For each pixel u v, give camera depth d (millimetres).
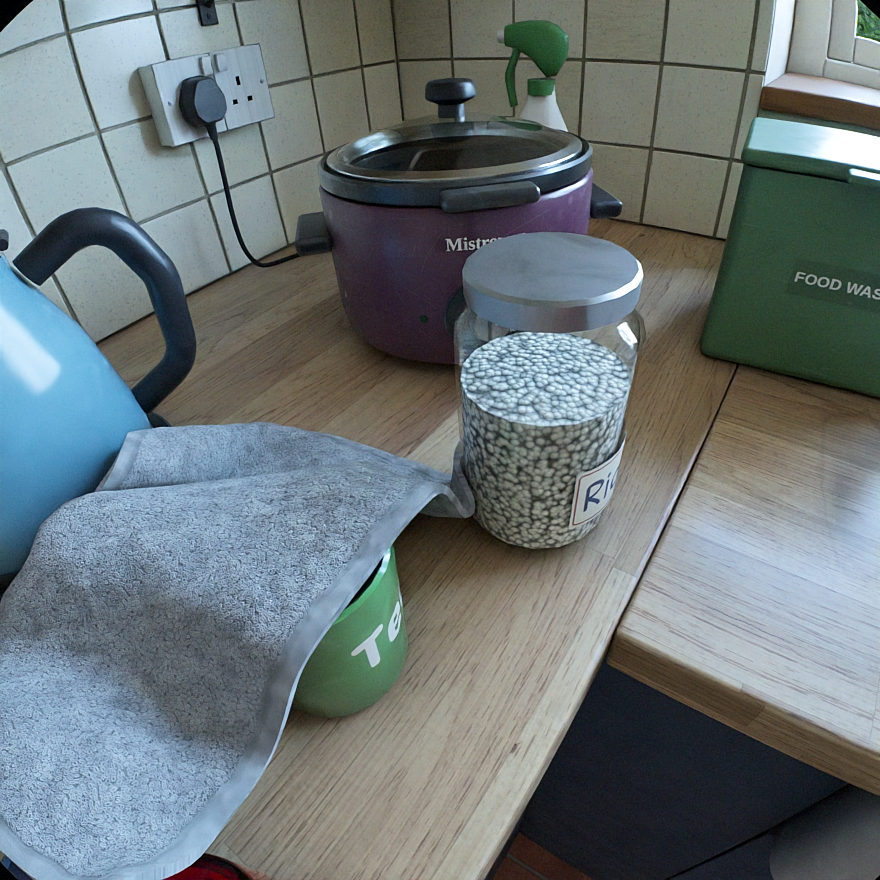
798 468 360
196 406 464
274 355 520
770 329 419
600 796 560
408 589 309
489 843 210
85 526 212
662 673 277
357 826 218
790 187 348
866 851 254
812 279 378
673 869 587
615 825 596
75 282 525
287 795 229
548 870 879
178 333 359
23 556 291
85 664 201
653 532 329
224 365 513
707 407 417
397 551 331
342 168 401
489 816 218
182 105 511
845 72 634
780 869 352
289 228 736
